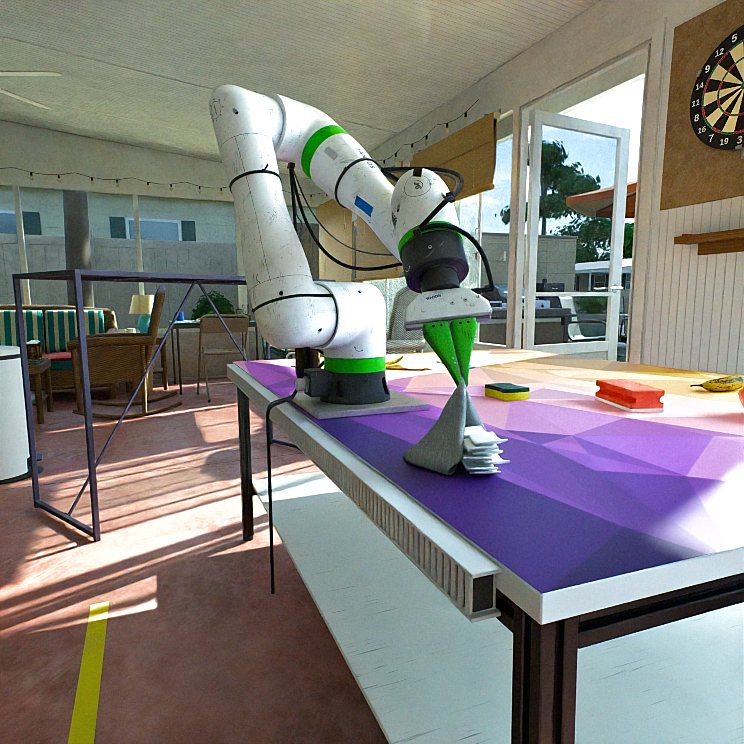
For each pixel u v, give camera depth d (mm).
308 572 1418
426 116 4415
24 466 2953
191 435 3821
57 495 2667
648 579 469
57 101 4841
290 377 1633
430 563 542
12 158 5581
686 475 710
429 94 4025
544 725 458
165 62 3870
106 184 5923
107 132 5593
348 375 1128
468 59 3465
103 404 4823
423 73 3701
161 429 4009
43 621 1625
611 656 1087
